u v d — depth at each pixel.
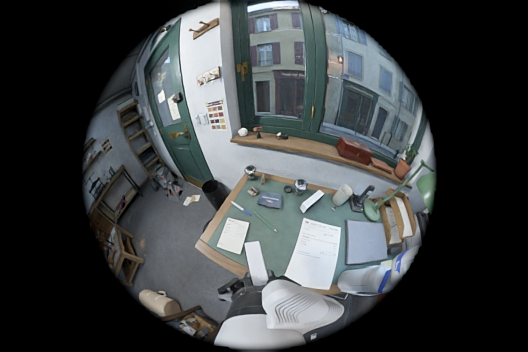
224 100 0.471
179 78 0.393
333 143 0.511
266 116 0.585
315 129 0.512
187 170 1.353
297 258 0.294
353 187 0.498
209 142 0.746
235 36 0.229
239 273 0.262
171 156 1.292
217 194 0.976
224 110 0.516
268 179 0.629
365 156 0.347
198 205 1.328
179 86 0.443
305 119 0.501
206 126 0.645
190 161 1.114
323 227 0.374
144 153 1.431
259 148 0.614
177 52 0.223
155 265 0.522
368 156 0.336
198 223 1.116
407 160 0.177
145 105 0.703
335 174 0.510
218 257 0.307
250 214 0.454
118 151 0.832
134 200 1.260
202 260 0.766
